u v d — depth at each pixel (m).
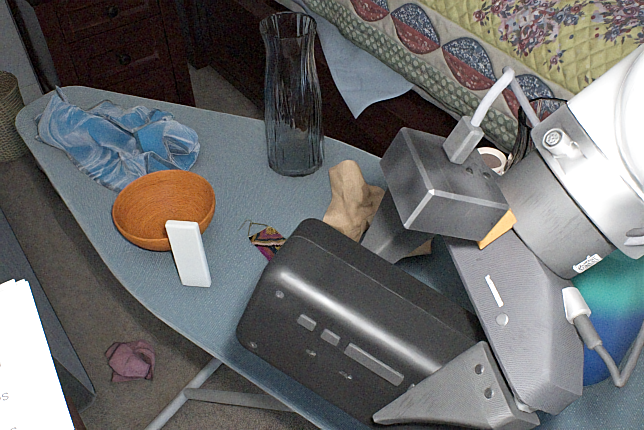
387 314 0.328
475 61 1.277
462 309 0.352
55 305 1.647
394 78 1.550
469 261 0.301
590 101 0.266
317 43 1.729
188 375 1.491
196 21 2.268
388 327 0.322
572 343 0.272
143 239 0.684
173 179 0.771
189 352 1.537
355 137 1.716
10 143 2.030
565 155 0.263
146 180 0.762
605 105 0.258
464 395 0.284
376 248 0.366
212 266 0.724
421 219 0.250
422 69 1.425
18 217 1.886
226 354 0.641
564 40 1.112
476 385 0.281
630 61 0.257
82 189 0.823
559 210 0.271
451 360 0.298
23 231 1.844
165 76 1.958
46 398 0.278
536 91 1.181
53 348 1.274
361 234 0.703
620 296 0.491
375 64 1.590
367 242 0.374
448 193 0.244
